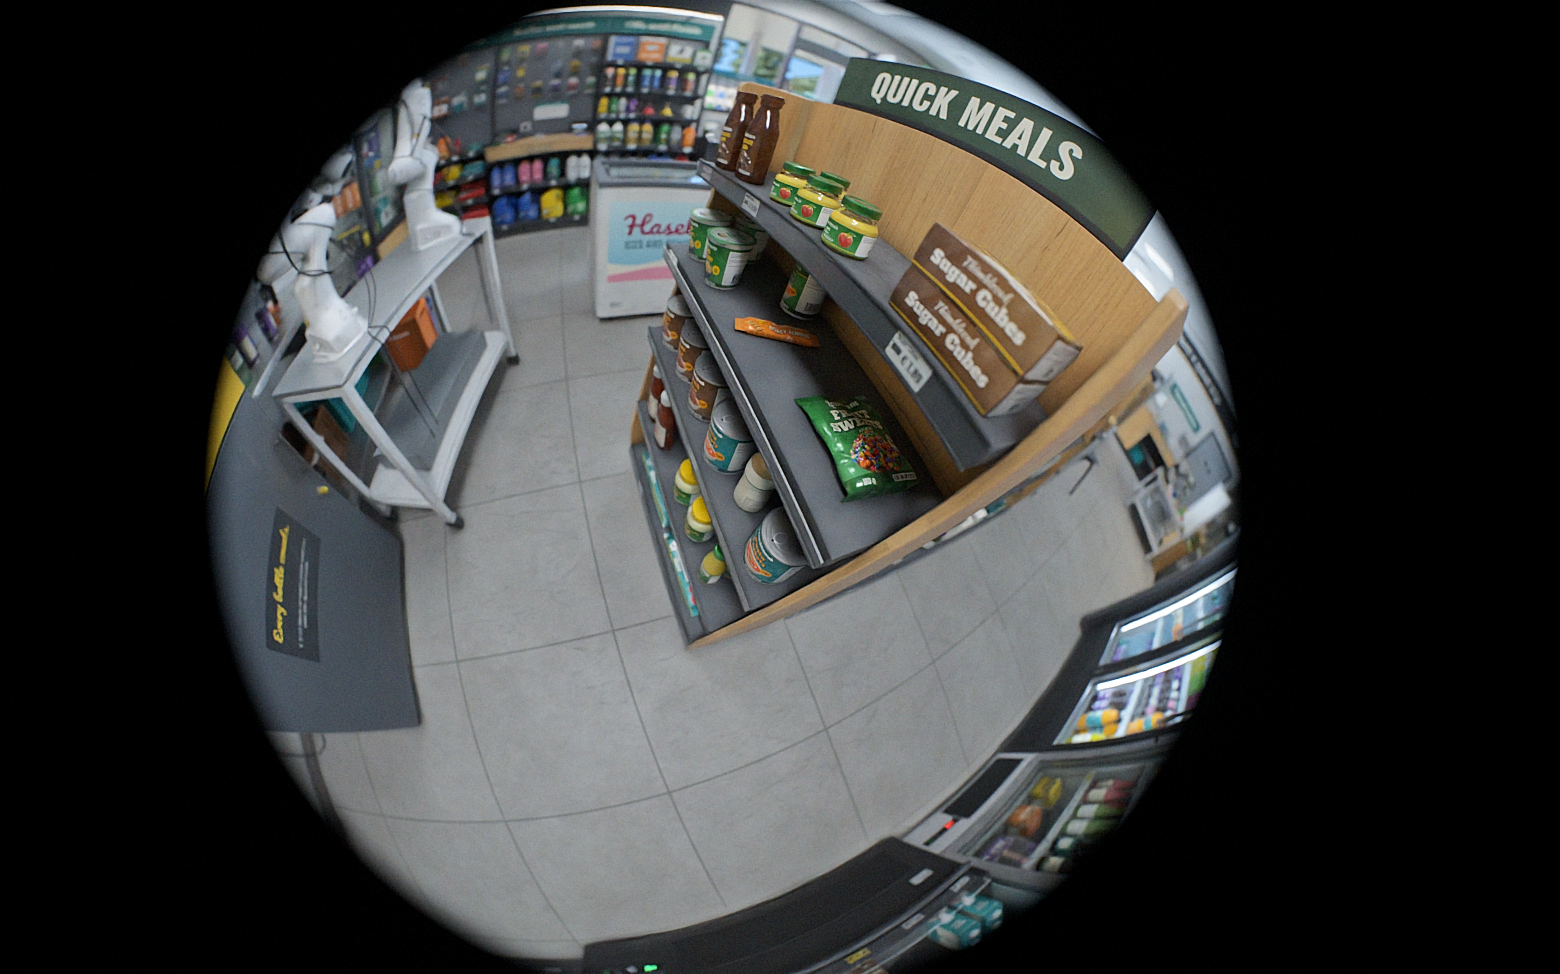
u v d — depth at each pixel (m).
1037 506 2.007
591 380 1.634
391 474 0.963
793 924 0.520
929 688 1.236
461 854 0.552
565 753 0.890
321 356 0.462
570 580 1.181
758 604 0.600
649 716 1.019
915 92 0.238
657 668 1.105
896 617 1.372
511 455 1.354
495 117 1.387
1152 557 2.506
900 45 1.214
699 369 0.681
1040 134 0.137
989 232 0.282
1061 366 0.198
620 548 1.281
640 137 1.940
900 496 0.456
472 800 0.697
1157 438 2.924
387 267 0.679
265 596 0.281
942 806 0.957
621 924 0.558
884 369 0.537
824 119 0.415
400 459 0.750
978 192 0.265
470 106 1.154
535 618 1.087
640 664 1.100
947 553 1.596
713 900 0.684
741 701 1.104
